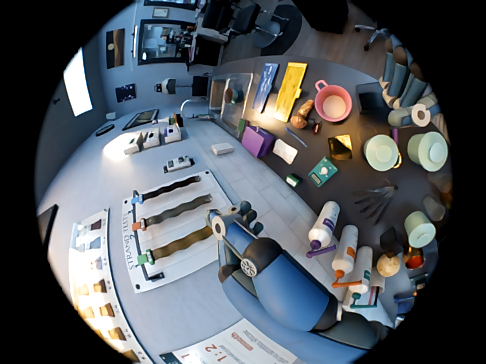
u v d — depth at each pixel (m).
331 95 0.212
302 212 0.435
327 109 0.251
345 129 0.236
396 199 0.118
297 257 0.287
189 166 0.486
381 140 0.113
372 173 0.194
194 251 0.240
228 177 0.483
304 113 0.309
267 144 0.513
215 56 1.408
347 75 0.132
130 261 0.142
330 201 0.361
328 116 0.258
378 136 0.118
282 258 0.062
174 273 0.179
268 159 0.605
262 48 0.816
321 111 0.259
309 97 0.289
